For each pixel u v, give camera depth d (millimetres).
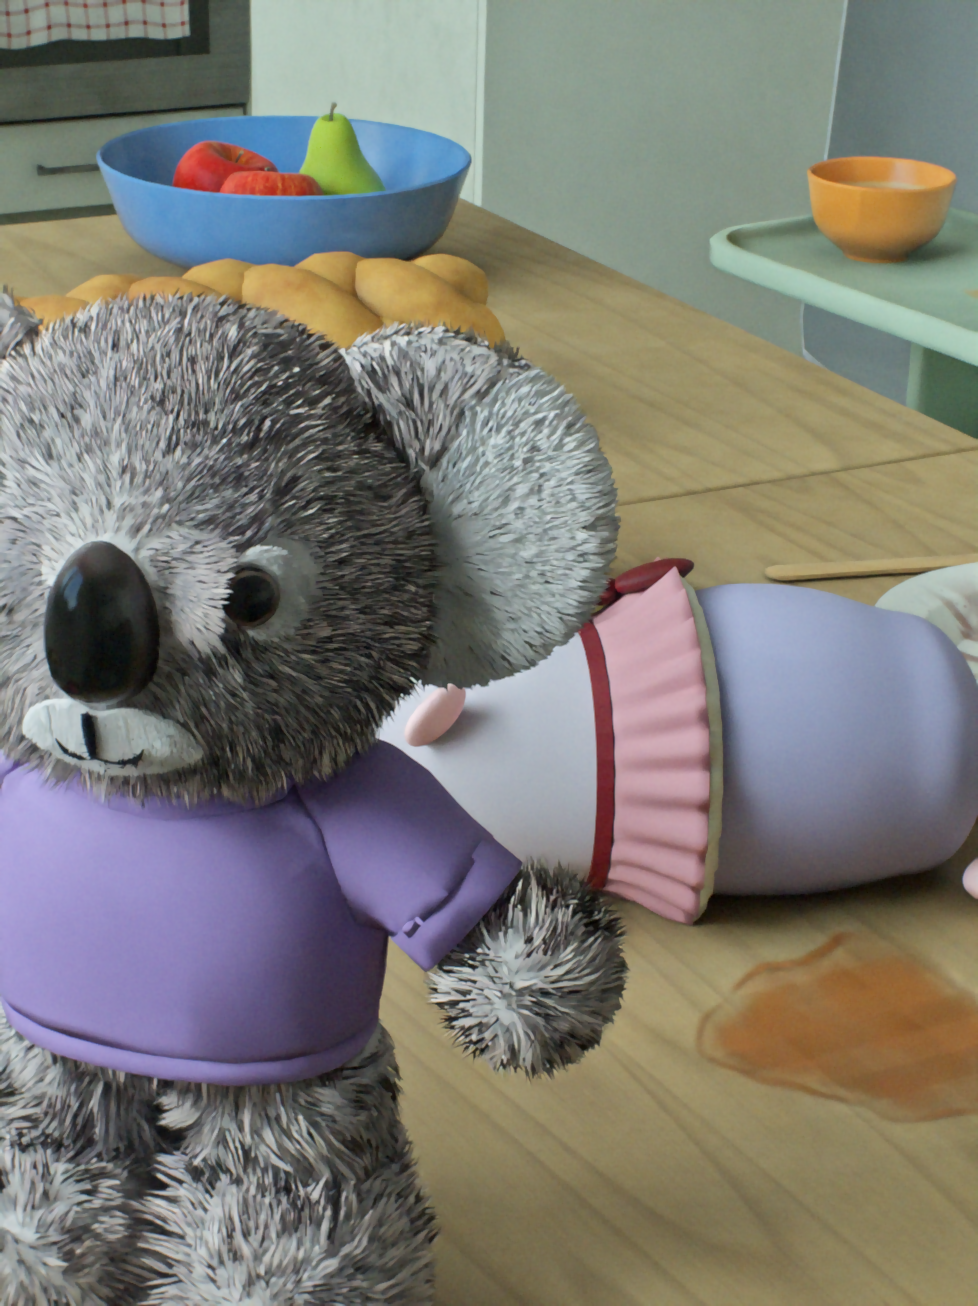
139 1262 798
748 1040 988
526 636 739
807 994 1021
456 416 721
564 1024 742
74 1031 773
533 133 3045
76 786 756
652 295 1899
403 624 729
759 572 1418
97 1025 767
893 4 2771
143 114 4701
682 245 3184
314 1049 768
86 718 701
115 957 755
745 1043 986
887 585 1405
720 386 1710
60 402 708
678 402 1678
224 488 697
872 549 1452
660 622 1061
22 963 772
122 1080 778
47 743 716
